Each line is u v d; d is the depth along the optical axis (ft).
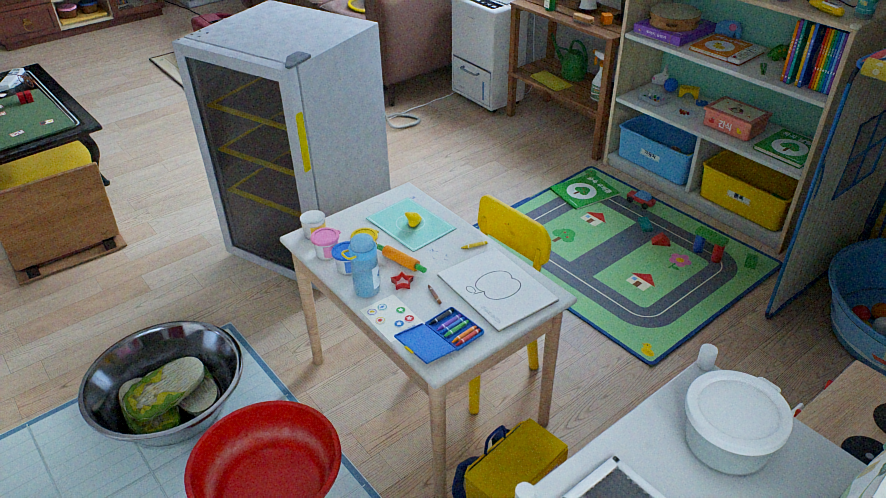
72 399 7.154
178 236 9.359
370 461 6.514
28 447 6.695
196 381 6.800
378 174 8.573
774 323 7.857
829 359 7.415
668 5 9.307
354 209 6.871
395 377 7.324
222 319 8.069
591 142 11.159
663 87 10.124
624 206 9.698
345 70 7.389
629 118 10.383
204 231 9.438
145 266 8.865
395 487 6.293
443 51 12.197
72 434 6.807
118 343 7.079
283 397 7.126
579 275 8.548
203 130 7.868
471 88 12.040
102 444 6.708
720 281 8.413
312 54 6.951
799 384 7.153
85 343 7.801
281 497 6.208
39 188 7.961
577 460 2.735
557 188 10.022
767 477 2.660
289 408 6.469
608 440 2.806
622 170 10.441
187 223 9.593
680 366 7.375
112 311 8.210
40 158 10.736
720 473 2.677
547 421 6.744
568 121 11.732
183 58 7.342
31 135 9.527
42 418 6.968
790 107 8.950
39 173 10.419
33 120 9.878
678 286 8.355
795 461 2.714
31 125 9.759
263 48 7.097
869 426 4.641
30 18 14.475
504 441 5.640
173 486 6.330
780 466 2.697
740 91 9.411
